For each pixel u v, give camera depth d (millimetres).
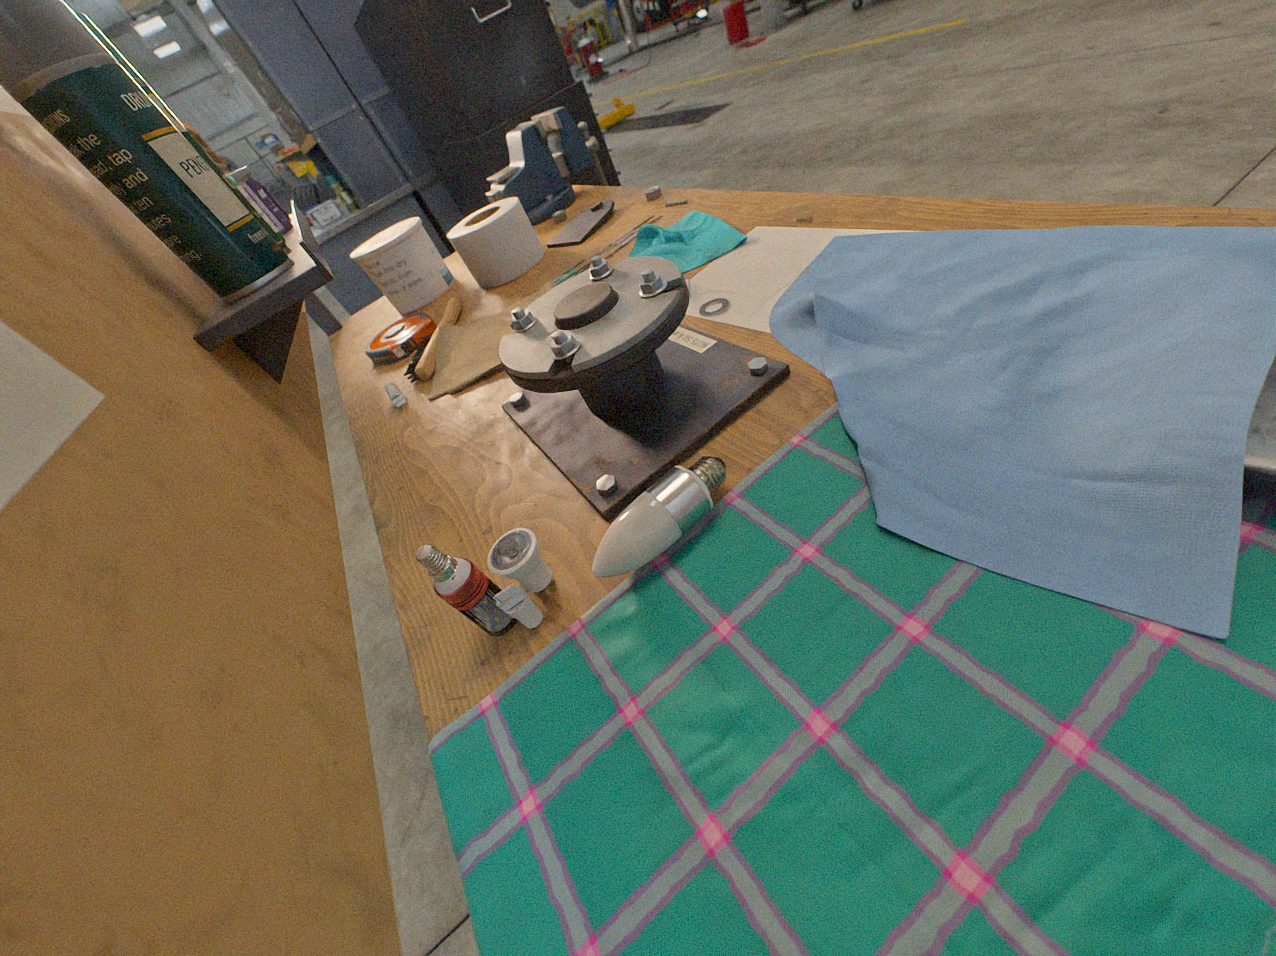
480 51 1797
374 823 194
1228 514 234
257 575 238
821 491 351
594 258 488
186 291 430
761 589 316
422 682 365
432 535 484
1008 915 188
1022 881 192
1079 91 2494
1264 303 291
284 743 182
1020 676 237
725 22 7787
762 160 3534
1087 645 236
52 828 109
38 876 102
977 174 2297
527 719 314
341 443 2822
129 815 124
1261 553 236
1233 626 221
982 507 299
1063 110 2419
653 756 272
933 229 533
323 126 2587
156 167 354
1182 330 305
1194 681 214
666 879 232
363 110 2665
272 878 144
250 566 238
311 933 143
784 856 223
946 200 564
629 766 272
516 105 1929
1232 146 1776
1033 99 2622
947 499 311
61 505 169
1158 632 230
